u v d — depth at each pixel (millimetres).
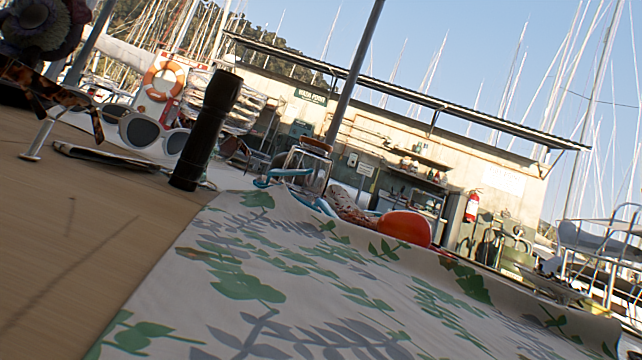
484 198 6555
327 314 191
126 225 229
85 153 405
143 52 15065
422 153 6610
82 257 170
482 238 6427
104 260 174
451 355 210
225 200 402
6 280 136
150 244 211
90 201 252
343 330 180
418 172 6757
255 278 208
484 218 6489
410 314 252
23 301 128
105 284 153
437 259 435
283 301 186
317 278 244
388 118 7026
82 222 210
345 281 264
